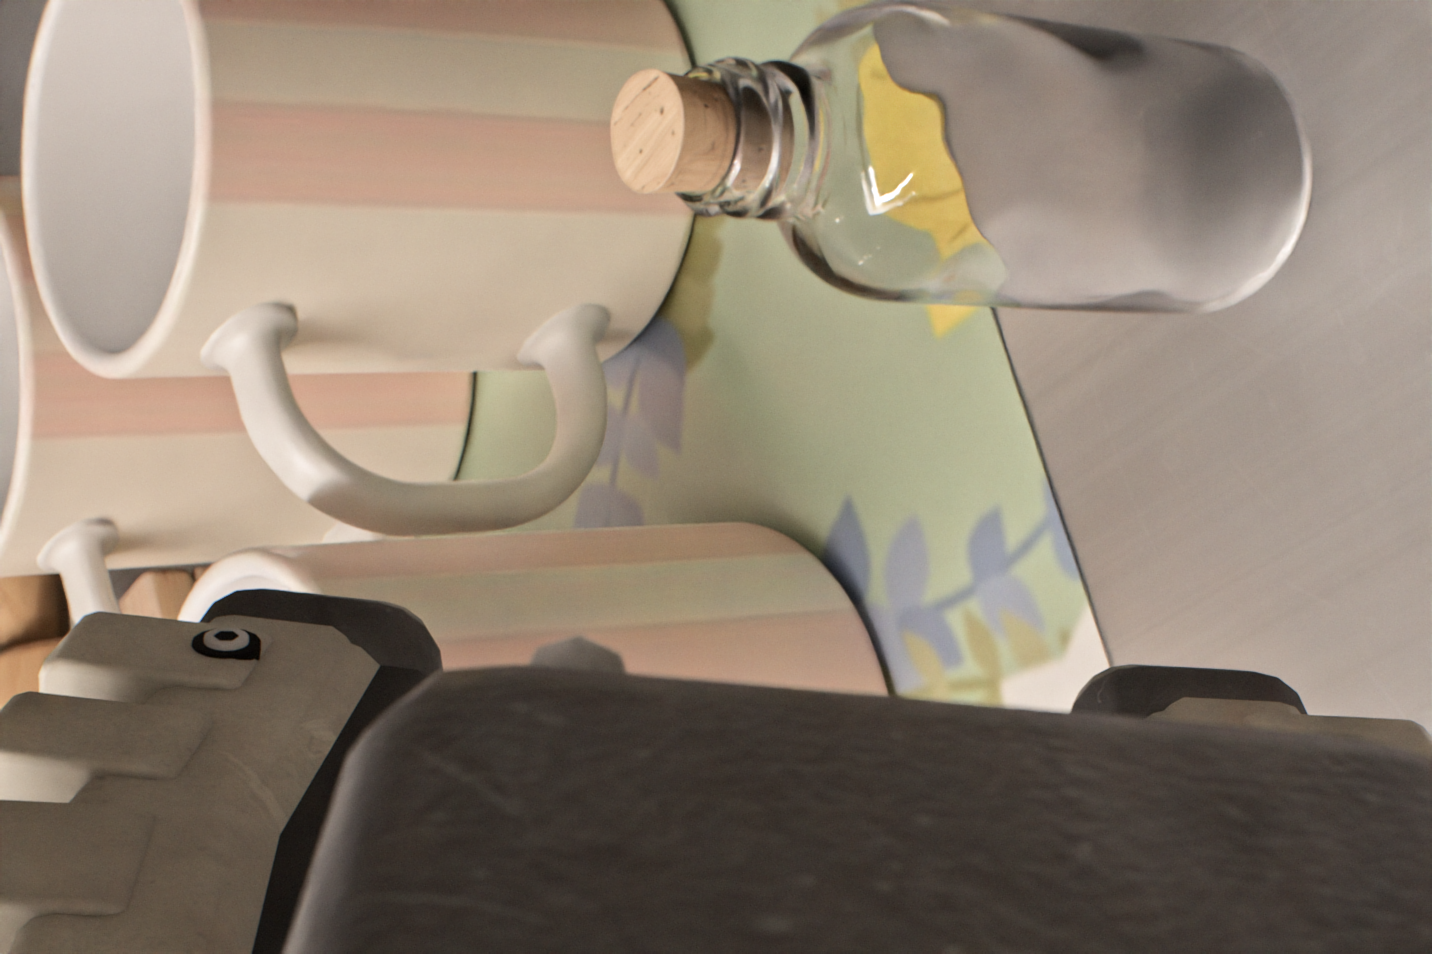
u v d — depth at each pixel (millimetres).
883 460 423
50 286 442
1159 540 378
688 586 413
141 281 453
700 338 457
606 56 432
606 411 451
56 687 126
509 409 509
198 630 131
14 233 456
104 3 431
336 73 398
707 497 462
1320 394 349
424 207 415
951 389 407
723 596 415
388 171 407
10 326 523
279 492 501
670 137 290
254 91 389
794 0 423
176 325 405
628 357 475
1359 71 335
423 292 427
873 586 429
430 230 418
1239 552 366
